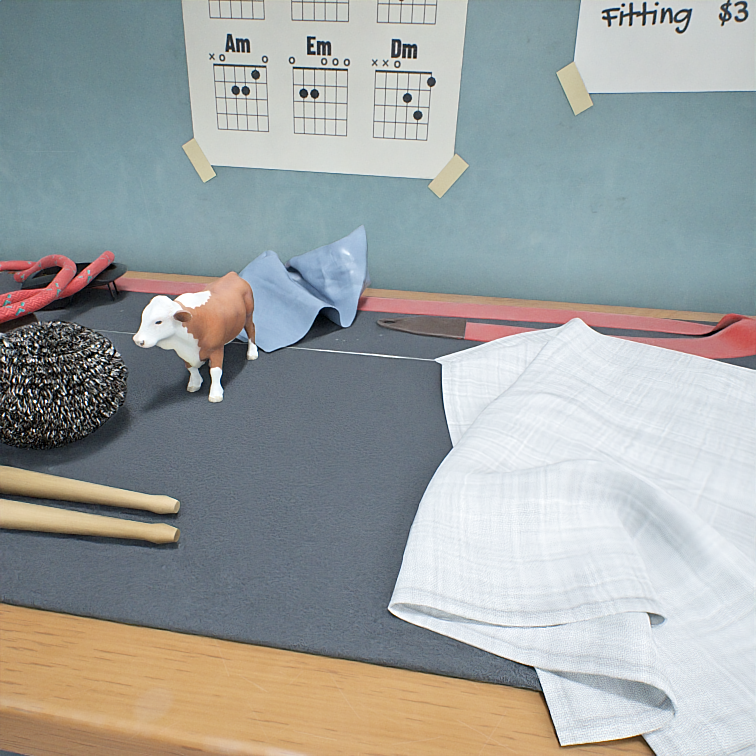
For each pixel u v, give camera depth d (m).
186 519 0.287
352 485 0.317
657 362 0.482
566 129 0.588
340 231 0.671
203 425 0.372
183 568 0.256
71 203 0.711
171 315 0.354
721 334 0.534
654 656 0.204
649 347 0.514
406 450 0.351
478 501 0.280
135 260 0.730
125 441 0.352
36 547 0.266
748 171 0.577
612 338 0.530
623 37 0.546
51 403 0.309
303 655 0.222
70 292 0.533
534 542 0.266
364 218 0.660
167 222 0.701
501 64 0.573
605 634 0.216
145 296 0.618
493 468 0.319
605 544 0.261
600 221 0.619
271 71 0.610
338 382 0.436
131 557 0.262
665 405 0.412
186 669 0.215
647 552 0.266
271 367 0.458
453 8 0.559
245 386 0.425
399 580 0.242
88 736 0.199
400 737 0.194
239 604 0.239
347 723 0.198
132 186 0.689
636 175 0.595
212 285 0.421
